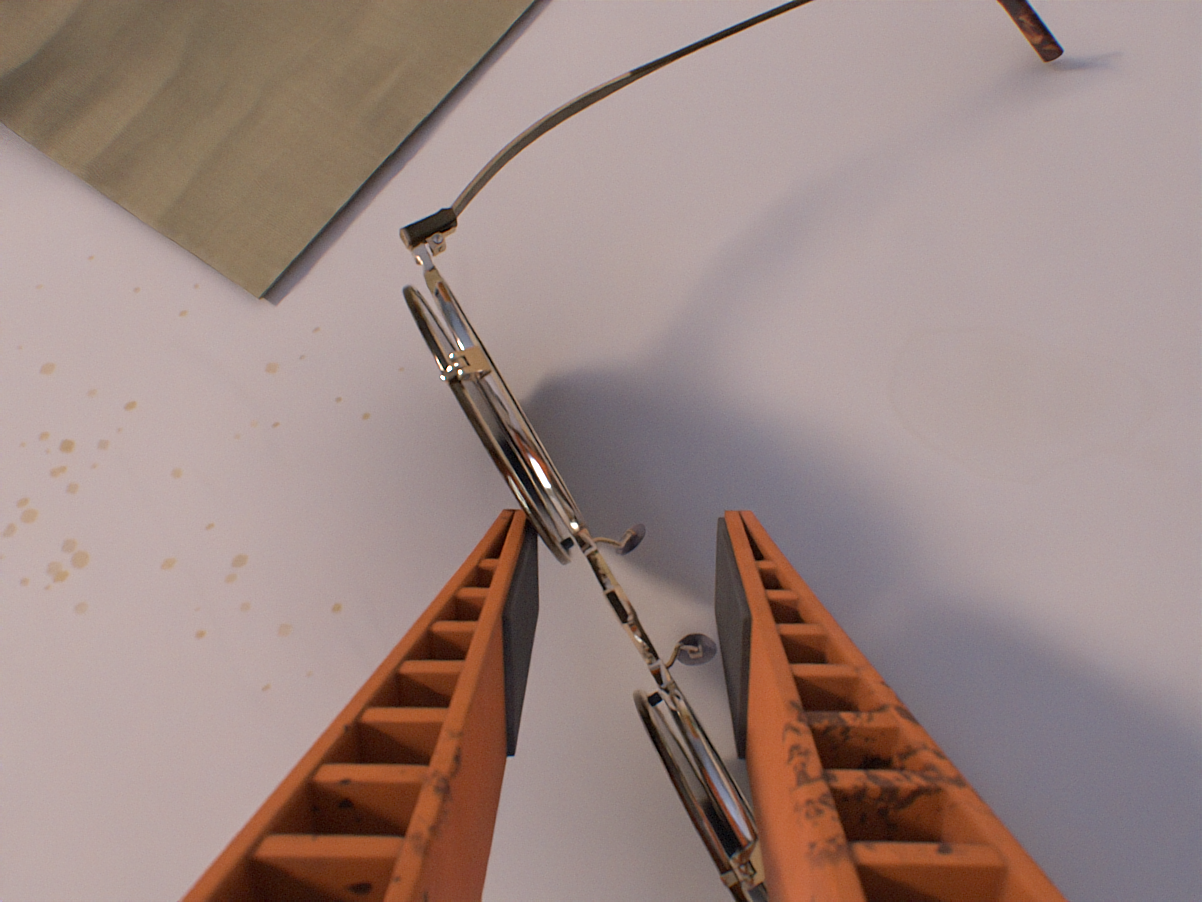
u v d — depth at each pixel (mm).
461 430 179
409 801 82
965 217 193
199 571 171
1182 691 167
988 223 193
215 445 177
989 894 72
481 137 197
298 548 172
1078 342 186
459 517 174
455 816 83
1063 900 68
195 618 168
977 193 195
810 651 108
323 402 180
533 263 189
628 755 162
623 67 203
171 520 173
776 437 179
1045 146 199
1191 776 163
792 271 189
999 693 166
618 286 188
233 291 187
